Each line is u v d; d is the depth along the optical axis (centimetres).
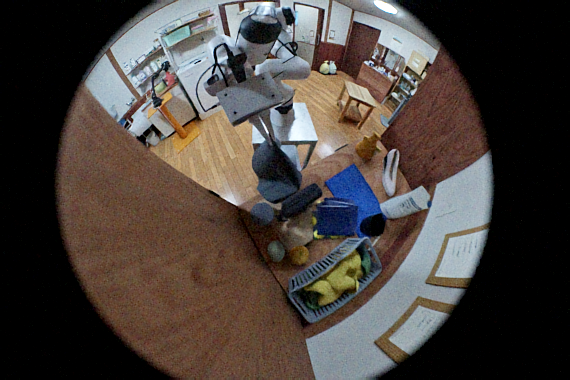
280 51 34.8
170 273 6.9
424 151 33.9
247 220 46.8
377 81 164.6
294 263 38.5
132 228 5.4
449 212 12.6
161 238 8.4
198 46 94.8
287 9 15.2
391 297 14.2
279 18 20.5
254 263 30.4
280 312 20.6
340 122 167.2
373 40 95.4
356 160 53.9
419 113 27.2
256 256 36.2
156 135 169.4
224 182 141.2
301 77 41.6
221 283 12.9
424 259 14.0
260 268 32.1
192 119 184.0
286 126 70.2
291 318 22.3
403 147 48.2
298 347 10.8
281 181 49.7
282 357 6.2
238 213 46.9
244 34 13.7
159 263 6.4
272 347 7.8
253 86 23.0
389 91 159.7
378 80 160.1
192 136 169.7
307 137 66.9
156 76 69.0
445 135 16.2
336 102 188.9
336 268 30.8
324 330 17.4
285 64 36.3
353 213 43.6
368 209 45.3
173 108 137.4
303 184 50.8
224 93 22.3
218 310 8.4
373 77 166.2
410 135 39.7
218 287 11.8
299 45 212.0
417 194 24.9
